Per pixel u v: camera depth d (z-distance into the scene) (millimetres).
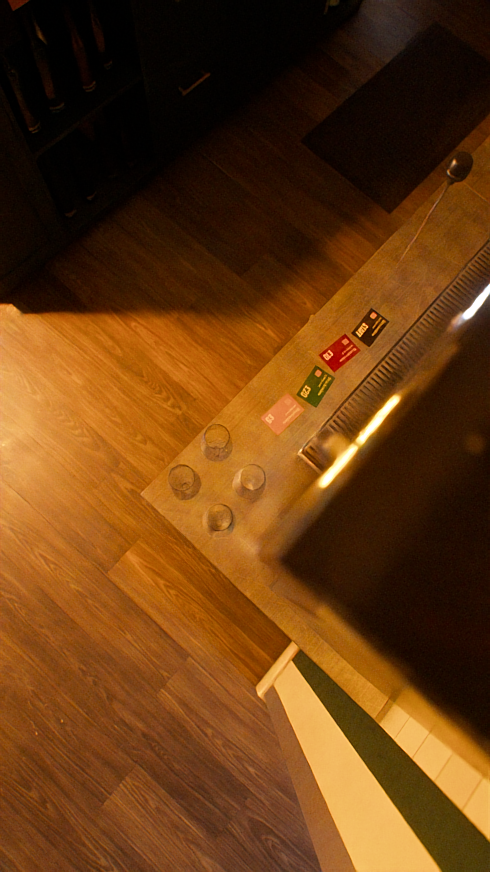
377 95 2391
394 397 418
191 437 1901
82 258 2051
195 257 2097
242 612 1758
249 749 1652
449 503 305
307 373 1012
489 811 536
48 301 1991
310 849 1595
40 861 1526
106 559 1763
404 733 775
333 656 880
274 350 2021
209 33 1780
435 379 326
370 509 300
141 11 1498
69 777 1588
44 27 1643
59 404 1889
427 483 307
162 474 935
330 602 286
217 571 1785
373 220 2221
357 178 2259
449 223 1135
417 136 2349
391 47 2490
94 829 1559
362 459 309
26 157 1538
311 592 290
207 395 1949
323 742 1006
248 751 1650
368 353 1035
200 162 2220
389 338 1048
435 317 1020
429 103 2406
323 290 2110
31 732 1610
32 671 1655
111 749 1618
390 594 289
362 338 1042
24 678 1648
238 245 2130
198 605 1751
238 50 1972
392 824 662
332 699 1127
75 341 1958
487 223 1144
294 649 1650
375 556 293
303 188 2232
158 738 1637
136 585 1750
